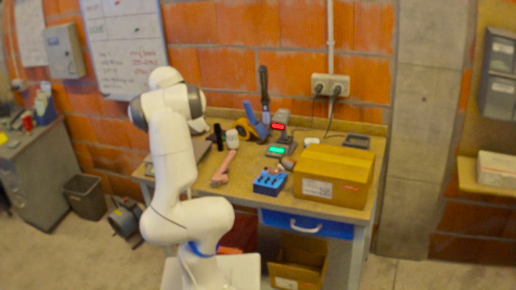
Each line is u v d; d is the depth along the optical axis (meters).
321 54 1.739
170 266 1.319
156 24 1.927
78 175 2.740
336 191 1.387
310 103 1.901
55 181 2.603
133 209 2.461
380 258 2.255
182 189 0.982
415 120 1.725
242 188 1.558
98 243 2.510
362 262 1.998
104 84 2.294
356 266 1.540
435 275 2.083
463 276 2.036
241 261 1.325
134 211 2.457
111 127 2.509
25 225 2.674
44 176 2.488
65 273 2.260
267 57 1.841
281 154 1.699
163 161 0.957
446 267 2.119
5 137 2.389
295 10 1.662
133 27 1.985
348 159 1.424
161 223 0.967
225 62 1.937
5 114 2.797
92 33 2.105
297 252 1.970
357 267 1.541
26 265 2.295
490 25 1.349
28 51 2.413
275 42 1.783
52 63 2.273
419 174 1.870
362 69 1.708
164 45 1.979
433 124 1.701
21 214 2.600
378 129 1.794
